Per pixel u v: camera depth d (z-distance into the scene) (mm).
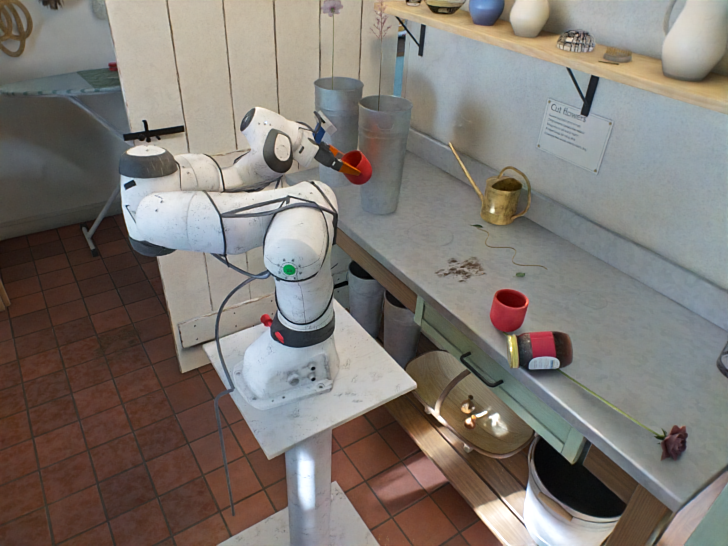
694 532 933
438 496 1893
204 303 2187
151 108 1697
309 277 882
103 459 1964
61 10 2746
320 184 1017
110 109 3102
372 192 1703
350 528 1772
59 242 3131
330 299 1029
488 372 1333
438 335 1462
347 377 1132
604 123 1459
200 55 1695
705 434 1063
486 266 1521
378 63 2053
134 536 1736
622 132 1426
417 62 2026
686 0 1094
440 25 1591
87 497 1840
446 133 2002
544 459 1667
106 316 2612
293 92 1927
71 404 2164
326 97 1709
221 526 1774
